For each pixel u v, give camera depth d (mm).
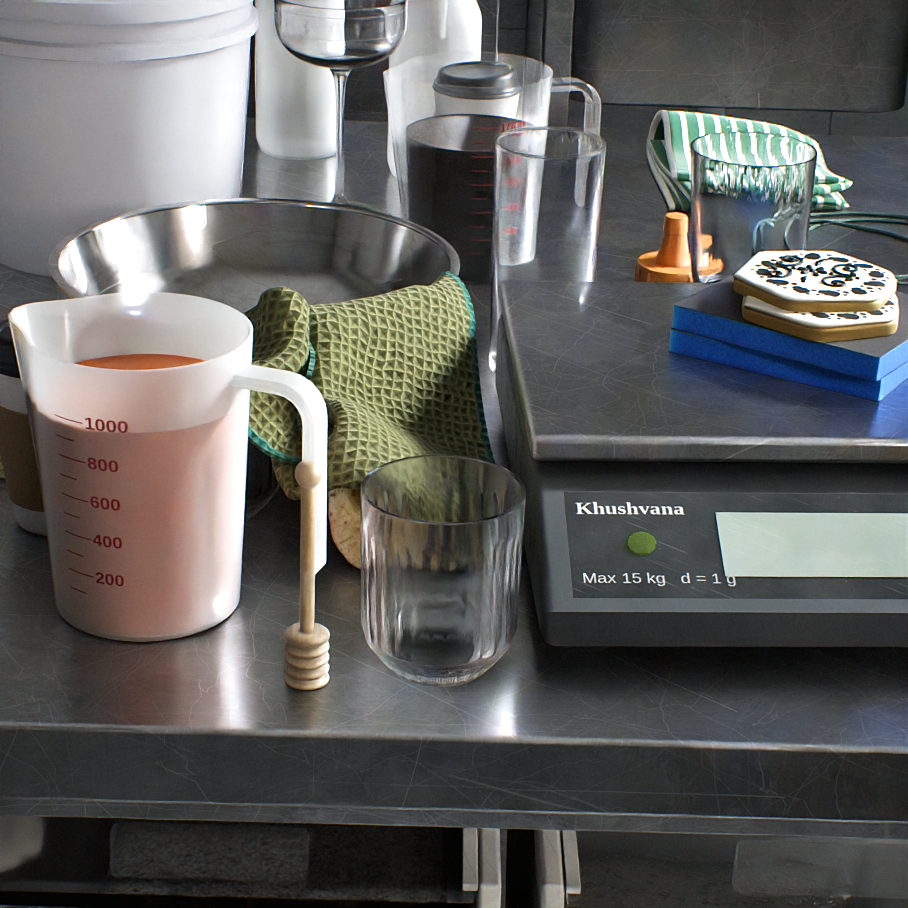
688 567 1016
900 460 1064
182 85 1433
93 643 1016
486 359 1367
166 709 963
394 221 1346
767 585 1011
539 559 1020
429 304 1198
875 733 963
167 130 1441
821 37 2956
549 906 1095
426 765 955
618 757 953
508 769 956
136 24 1398
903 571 1021
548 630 1000
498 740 950
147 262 1349
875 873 1645
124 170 1442
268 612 1049
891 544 1032
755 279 1137
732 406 1092
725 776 957
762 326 1122
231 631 1030
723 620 1001
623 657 1019
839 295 1118
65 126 1424
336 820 1006
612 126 3635
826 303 1115
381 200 1668
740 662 1018
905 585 1015
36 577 1075
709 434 1058
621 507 1040
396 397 1166
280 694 978
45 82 1412
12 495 1111
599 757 953
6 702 964
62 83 1410
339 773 957
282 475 1095
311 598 969
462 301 1220
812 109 2998
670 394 1104
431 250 1315
